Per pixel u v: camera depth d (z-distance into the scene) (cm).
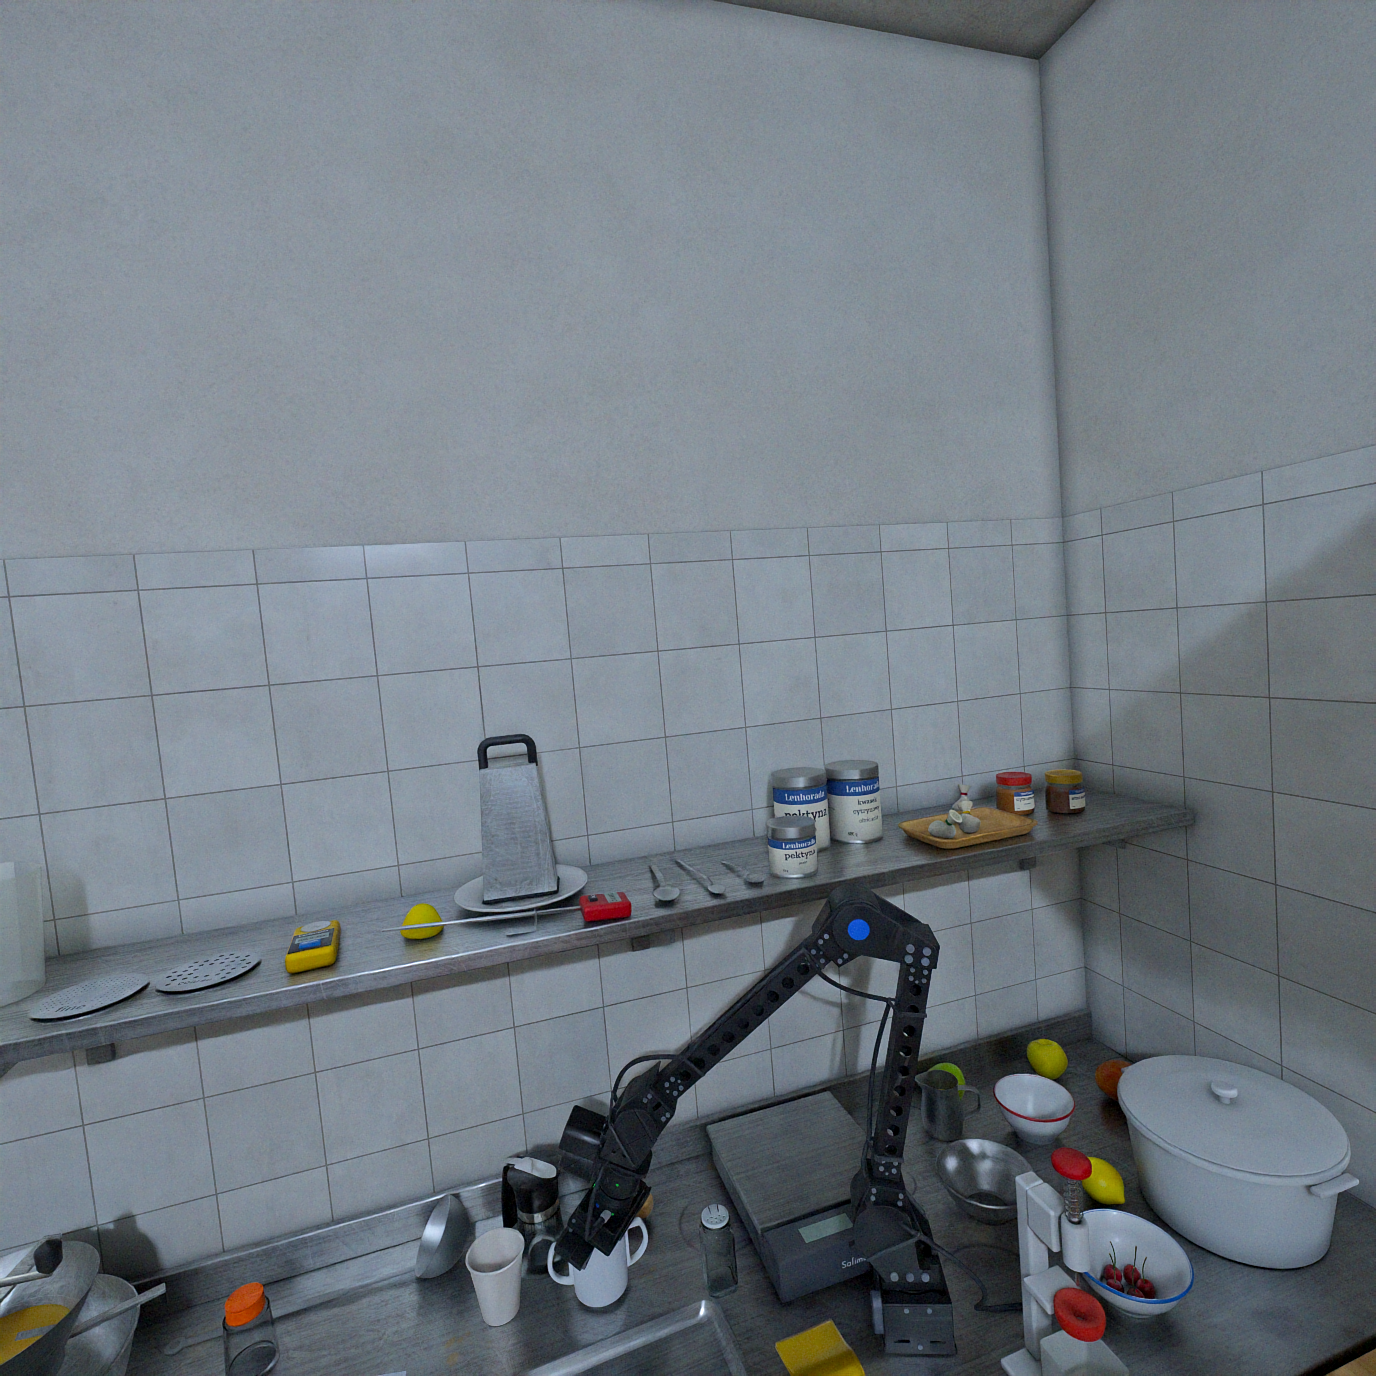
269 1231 112.2
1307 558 108.3
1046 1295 85.4
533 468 120.0
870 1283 102.8
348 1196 115.4
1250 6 108.7
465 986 119.5
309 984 86.9
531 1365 95.1
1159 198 124.9
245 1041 110.3
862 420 137.2
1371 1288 96.1
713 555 129.3
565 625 122.1
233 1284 109.7
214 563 106.9
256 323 107.6
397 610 114.4
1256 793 118.8
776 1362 92.8
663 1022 129.7
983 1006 149.8
